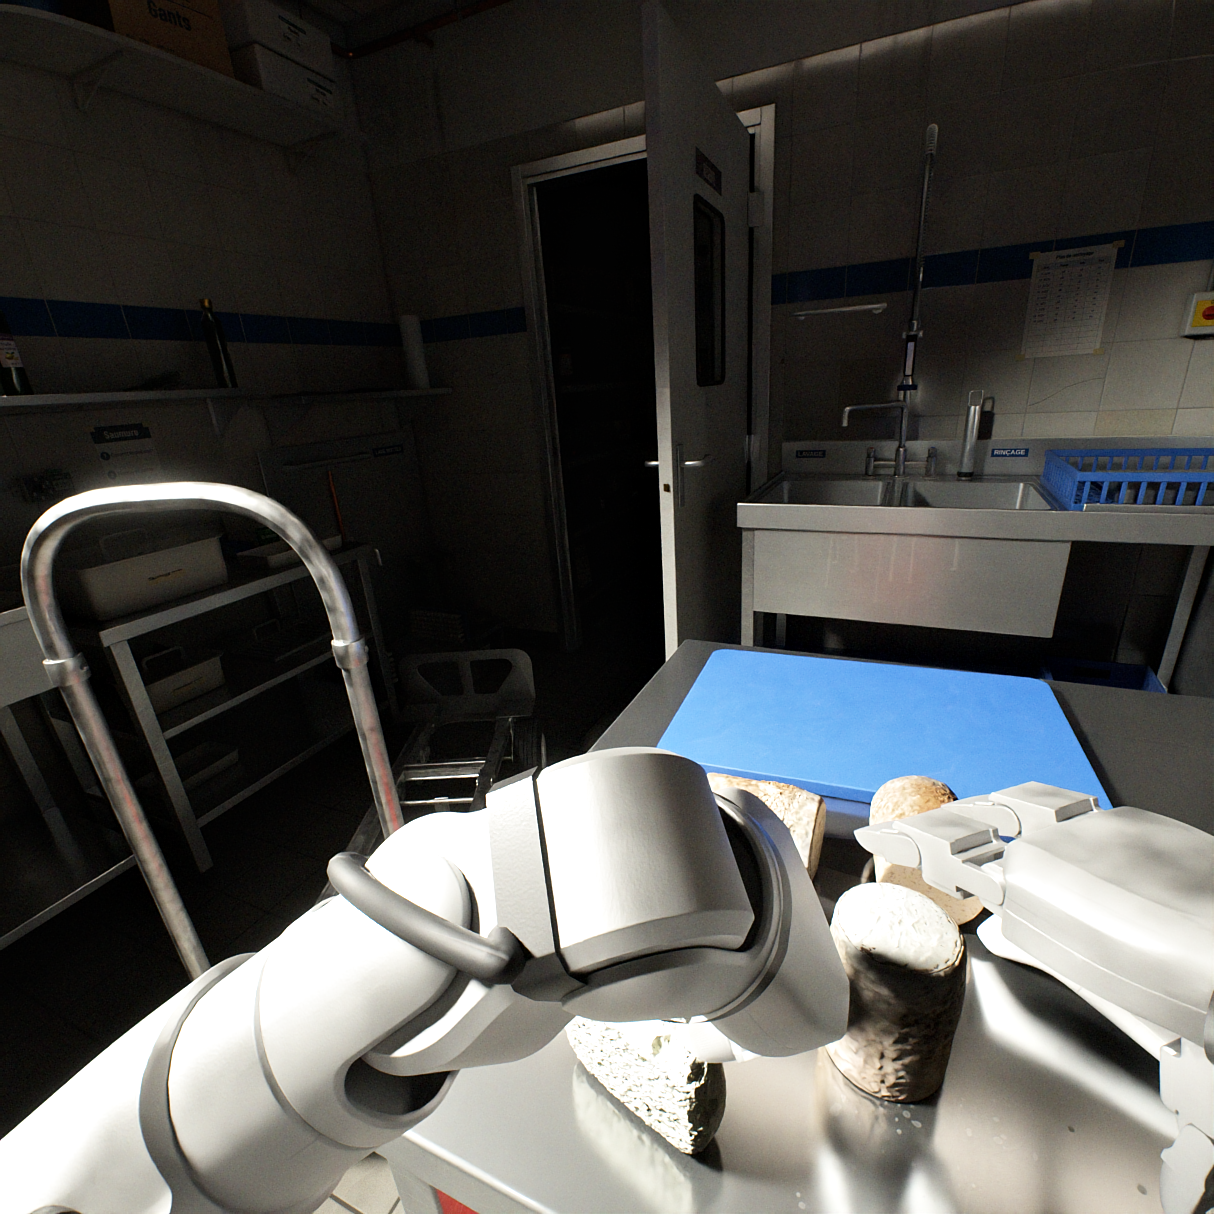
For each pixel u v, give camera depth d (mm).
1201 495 1438
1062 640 2242
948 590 1713
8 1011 1437
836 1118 326
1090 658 2226
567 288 3408
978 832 261
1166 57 1627
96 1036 1366
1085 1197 288
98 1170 136
